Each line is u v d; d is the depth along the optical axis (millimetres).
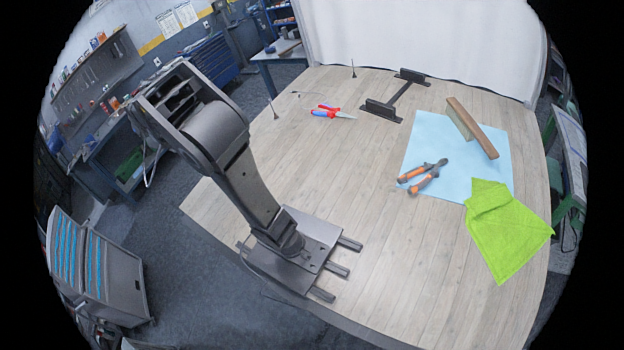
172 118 268
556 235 714
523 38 472
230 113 241
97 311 884
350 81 1003
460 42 709
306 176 712
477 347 298
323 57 1144
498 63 655
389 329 397
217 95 240
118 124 1829
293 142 825
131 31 1937
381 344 382
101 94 1916
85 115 1791
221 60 2923
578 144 451
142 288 1410
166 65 2232
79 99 1634
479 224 474
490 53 652
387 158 680
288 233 488
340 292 477
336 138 785
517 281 349
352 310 444
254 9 3143
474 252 439
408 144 689
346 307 452
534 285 316
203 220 701
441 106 768
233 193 312
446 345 333
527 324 259
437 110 759
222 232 655
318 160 742
